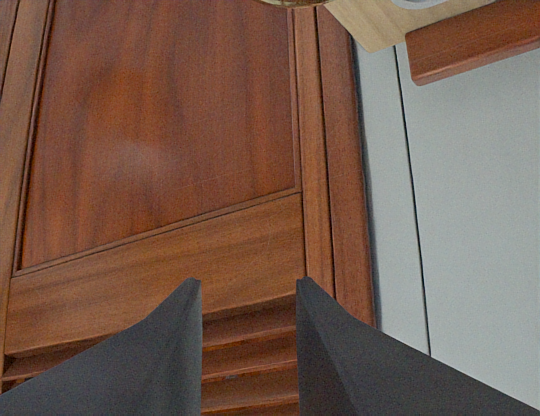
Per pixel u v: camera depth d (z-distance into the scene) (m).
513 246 0.594
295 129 0.867
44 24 1.251
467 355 0.584
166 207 0.946
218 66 0.984
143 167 0.995
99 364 0.098
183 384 0.116
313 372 0.119
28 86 1.204
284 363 0.767
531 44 0.586
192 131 0.968
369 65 0.737
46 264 1.027
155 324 0.116
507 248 0.596
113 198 1.006
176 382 0.109
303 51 0.776
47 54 1.225
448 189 0.644
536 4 0.590
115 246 0.963
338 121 0.721
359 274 0.651
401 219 0.660
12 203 1.115
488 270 0.599
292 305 0.809
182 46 1.039
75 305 0.962
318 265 0.677
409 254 0.644
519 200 0.604
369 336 0.110
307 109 0.746
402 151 0.683
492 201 0.618
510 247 0.595
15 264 1.066
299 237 0.809
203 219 0.897
